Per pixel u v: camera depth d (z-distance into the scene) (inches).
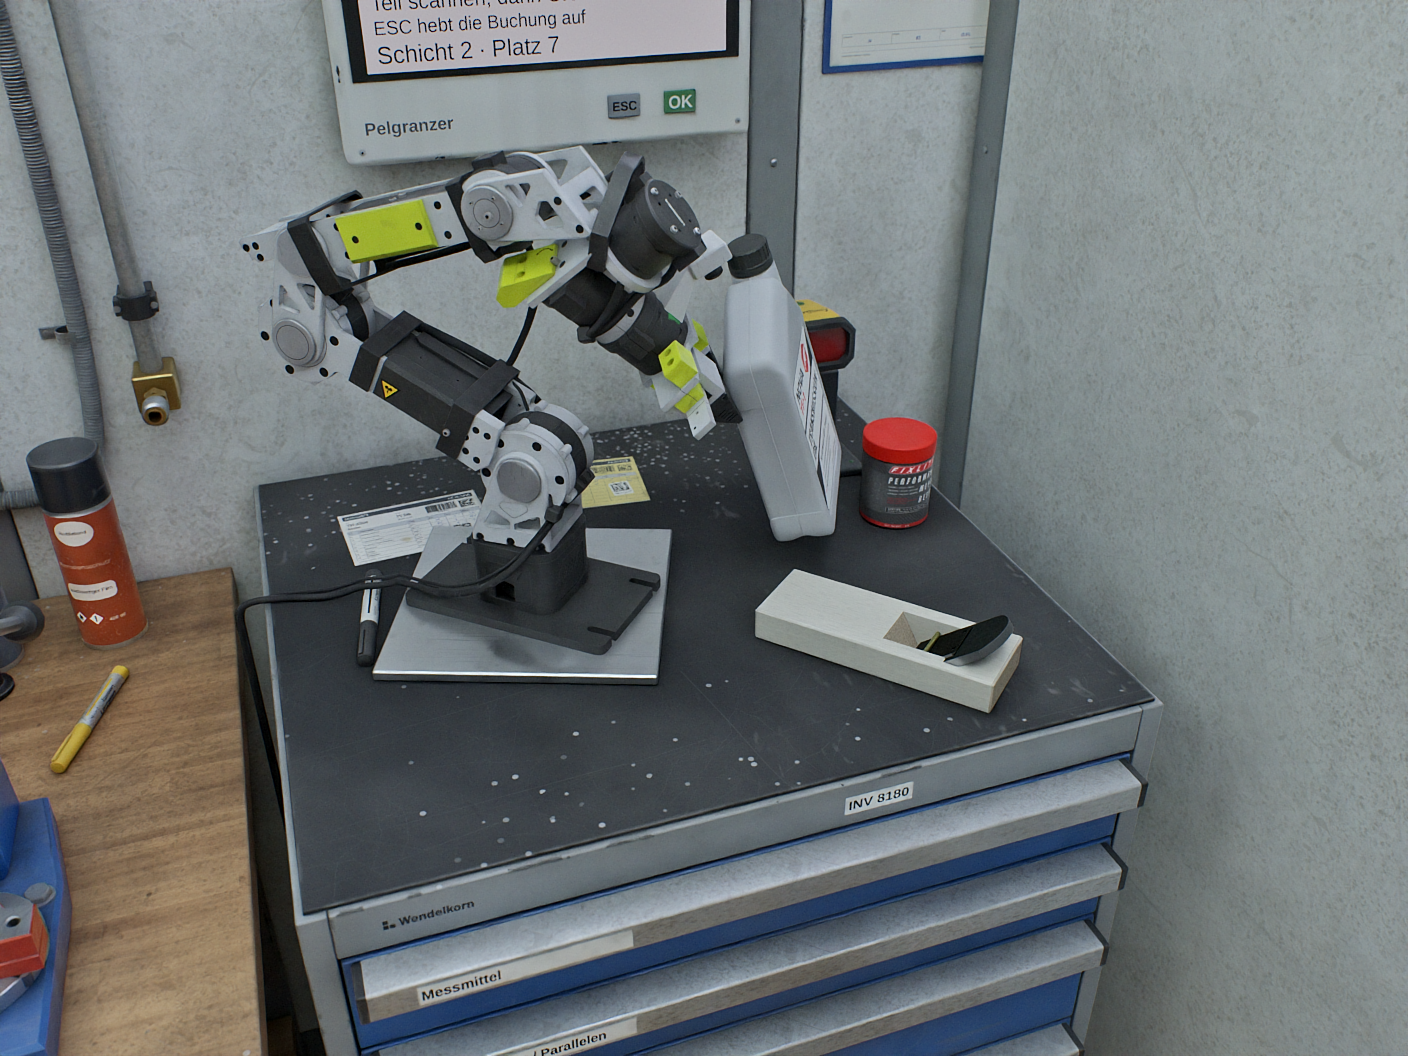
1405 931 42.54
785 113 55.62
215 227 49.95
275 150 49.32
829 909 41.80
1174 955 55.48
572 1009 39.08
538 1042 38.12
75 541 48.86
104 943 38.58
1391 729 41.59
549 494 43.07
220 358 52.52
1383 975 43.84
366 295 43.82
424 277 53.77
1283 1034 49.44
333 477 55.93
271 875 66.59
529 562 44.14
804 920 41.64
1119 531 53.89
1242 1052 52.10
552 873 36.70
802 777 39.18
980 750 40.52
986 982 44.74
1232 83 43.28
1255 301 44.04
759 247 44.42
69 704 48.51
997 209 58.52
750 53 53.89
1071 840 44.49
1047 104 53.47
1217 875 51.63
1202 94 44.73
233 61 47.31
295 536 51.60
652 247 37.60
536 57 48.53
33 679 49.85
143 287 48.89
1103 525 54.92
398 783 38.97
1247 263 44.08
